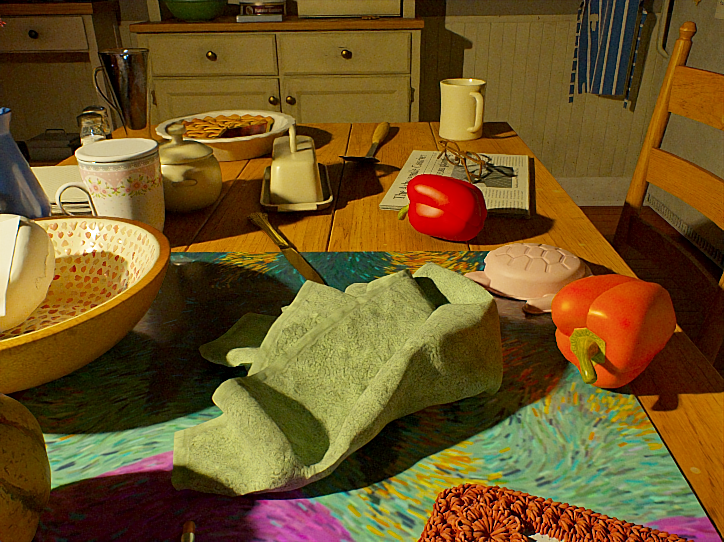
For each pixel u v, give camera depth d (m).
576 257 0.588
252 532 0.336
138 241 0.541
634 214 1.123
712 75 0.932
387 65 2.317
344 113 2.410
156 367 0.479
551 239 0.699
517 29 2.658
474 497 0.351
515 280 0.565
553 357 0.483
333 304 0.475
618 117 2.813
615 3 2.505
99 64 2.518
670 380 0.457
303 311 0.465
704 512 0.343
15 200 0.633
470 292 0.503
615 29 2.528
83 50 2.499
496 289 0.579
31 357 0.389
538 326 0.526
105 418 0.424
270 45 2.296
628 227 1.135
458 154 0.924
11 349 0.376
